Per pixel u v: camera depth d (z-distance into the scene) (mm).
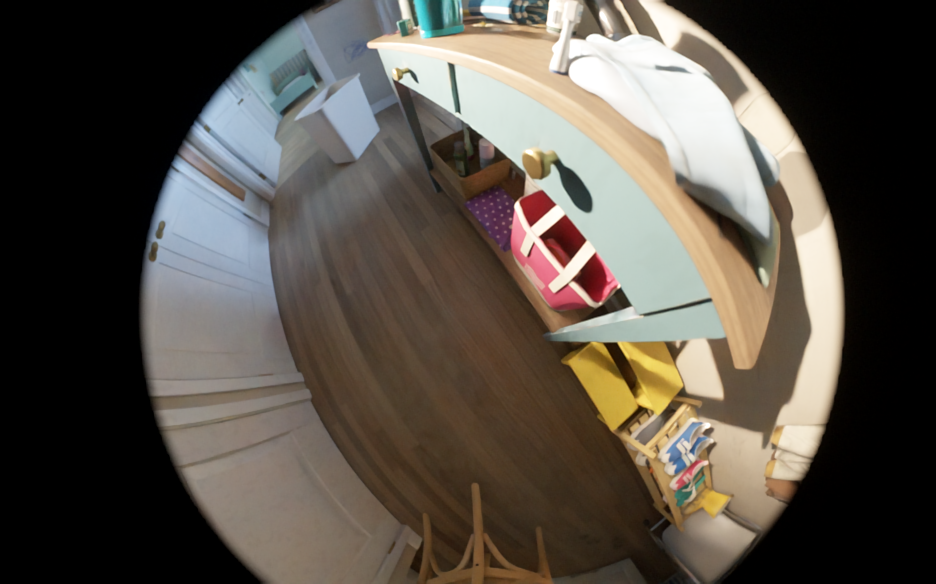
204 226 326
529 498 757
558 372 834
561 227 611
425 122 1031
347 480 679
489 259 895
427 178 958
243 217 683
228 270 523
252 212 786
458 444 800
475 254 899
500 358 844
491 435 804
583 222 214
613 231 181
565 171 182
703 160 63
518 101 150
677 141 68
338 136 748
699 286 117
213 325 369
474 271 889
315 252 921
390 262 901
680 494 458
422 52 143
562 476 770
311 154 1052
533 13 124
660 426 630
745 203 57
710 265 89
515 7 101
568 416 809
